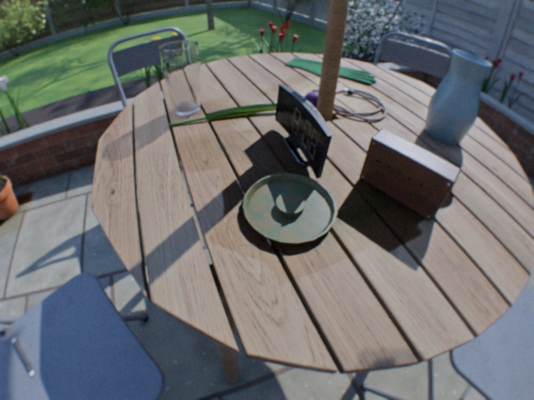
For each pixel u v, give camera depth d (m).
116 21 6.339
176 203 0.390
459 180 0.423
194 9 6.977
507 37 1.814
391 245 0.330
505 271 0.281
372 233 0.346
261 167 0.449
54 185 1.473
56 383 0.376
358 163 0.457
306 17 5.027
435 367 0.739
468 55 0.437
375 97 0.653
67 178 1.522
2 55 5.364
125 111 0.616
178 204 0.388
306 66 0.816
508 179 0.425
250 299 0.283
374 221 0.361
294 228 0.351
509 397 0.320
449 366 0.731
